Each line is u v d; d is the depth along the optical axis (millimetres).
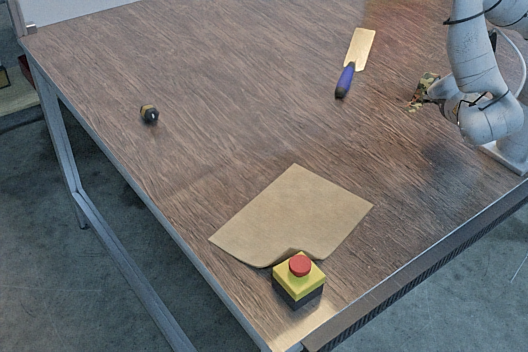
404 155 1264
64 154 1894
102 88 1405
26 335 1807
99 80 1431
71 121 2666
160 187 1146
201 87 1432
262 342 903
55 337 1808
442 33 1717
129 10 1731
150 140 1259
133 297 1937
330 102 1410
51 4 1607
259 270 997
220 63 1526
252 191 1150
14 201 2254
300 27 1706
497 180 1214
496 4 932
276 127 1320
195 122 1319
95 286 1964
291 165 1218
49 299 1915
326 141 1289
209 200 1124
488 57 871
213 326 1866
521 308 1983
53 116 1779
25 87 2538
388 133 1323
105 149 1256
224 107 1371
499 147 1266
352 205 1128
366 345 1842
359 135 1312
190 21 1699
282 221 1085
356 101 1419
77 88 1399
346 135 1310
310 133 1309
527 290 2044
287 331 907
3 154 2464
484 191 1185
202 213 1096
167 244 2122
